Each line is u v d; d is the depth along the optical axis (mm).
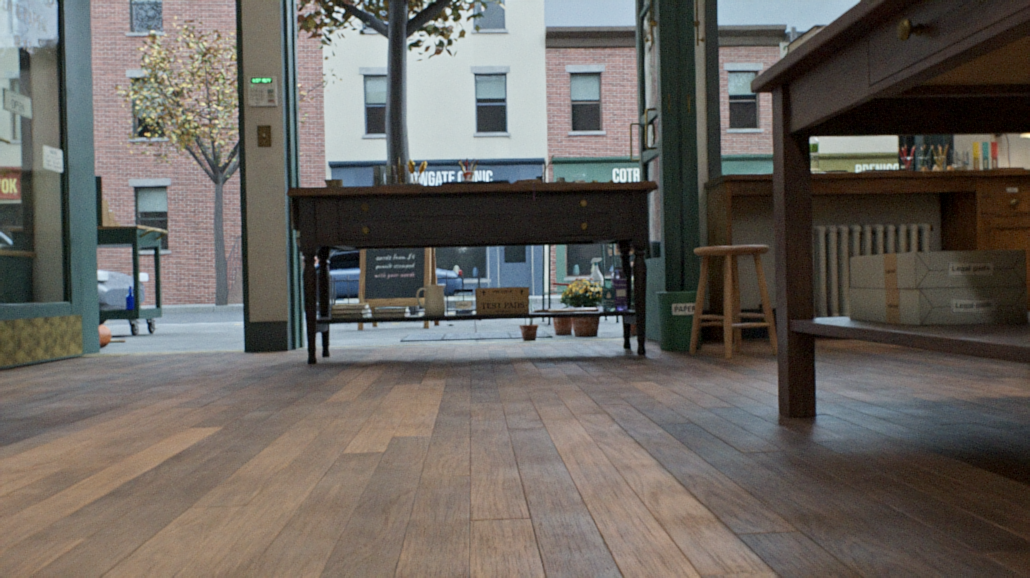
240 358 3861
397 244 3483
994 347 1124
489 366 3193
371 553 974
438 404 2194
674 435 1673
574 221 3518
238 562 952
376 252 6317
